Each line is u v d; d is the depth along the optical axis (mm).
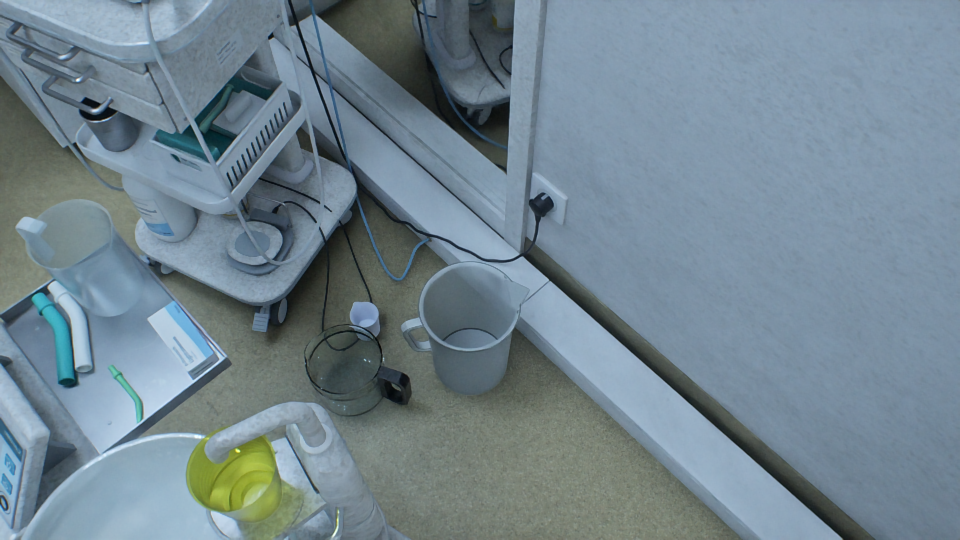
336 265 1775
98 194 1870
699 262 1266
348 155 1848
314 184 1734
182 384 916
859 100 860
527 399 1617
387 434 1580
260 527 693
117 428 890
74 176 1896
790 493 1458
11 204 1855
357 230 1821
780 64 910
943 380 1020
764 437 1446
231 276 1618
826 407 1246
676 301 1389
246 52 1238
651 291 1432
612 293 1548
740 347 1326
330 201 1712
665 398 1550
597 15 1093
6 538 811
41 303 948
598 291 1587
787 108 941
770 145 998
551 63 1240
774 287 1163
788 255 1097
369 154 1849
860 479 1296
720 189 1120
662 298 1419
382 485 1529
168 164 1360
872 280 1007
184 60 1116
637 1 1019
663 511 1505
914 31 766
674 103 1084
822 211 999
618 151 1248
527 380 1638
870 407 1164
